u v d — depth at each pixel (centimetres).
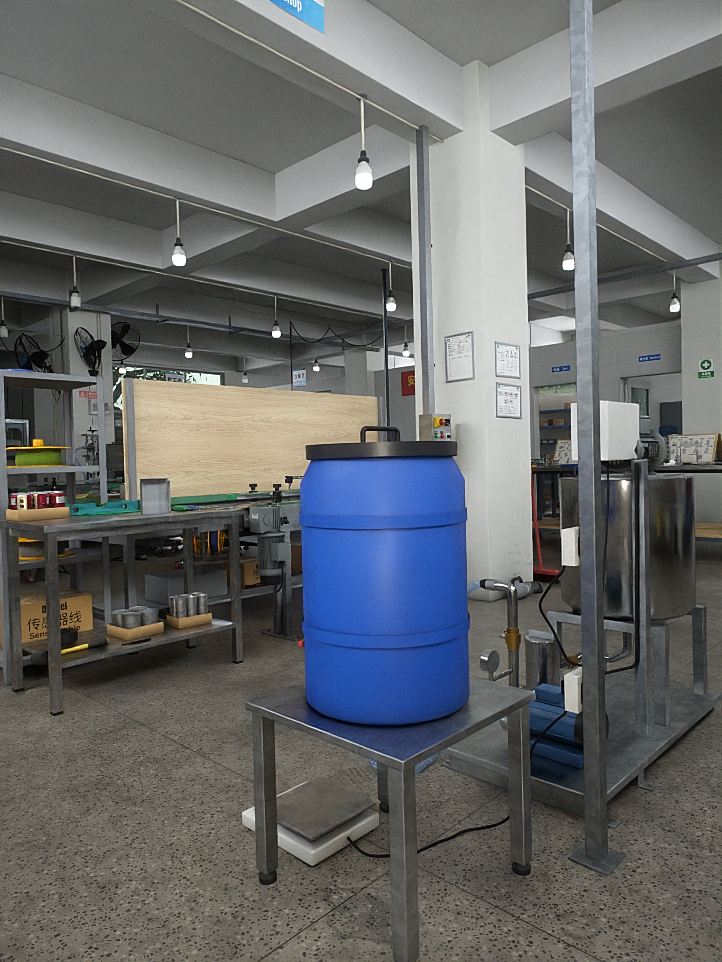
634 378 1032.5
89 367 905.0
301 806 174.4
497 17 401.5
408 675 137.9
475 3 388.6
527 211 720.6
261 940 136.4
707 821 176.0
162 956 132.6
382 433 476.4
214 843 171.7
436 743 129.6
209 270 793.9
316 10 239.0
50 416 1290.9
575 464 674.3
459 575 145.8
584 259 156.3
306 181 580.7
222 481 382.7
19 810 190.9
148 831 178.2
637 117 525.3
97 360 892.6
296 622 406.7
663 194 683.1
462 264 455.8
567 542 159.2
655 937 134.3
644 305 1193.1
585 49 154.6
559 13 399.3
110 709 268.7
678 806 183.8
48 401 1288.3
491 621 396.6
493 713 144.0
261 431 402.8
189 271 761.4
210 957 132.0
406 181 530.5
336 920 141.7
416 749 127.1
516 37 421.1
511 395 469.6
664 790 192.7
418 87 417.1
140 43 417.4
